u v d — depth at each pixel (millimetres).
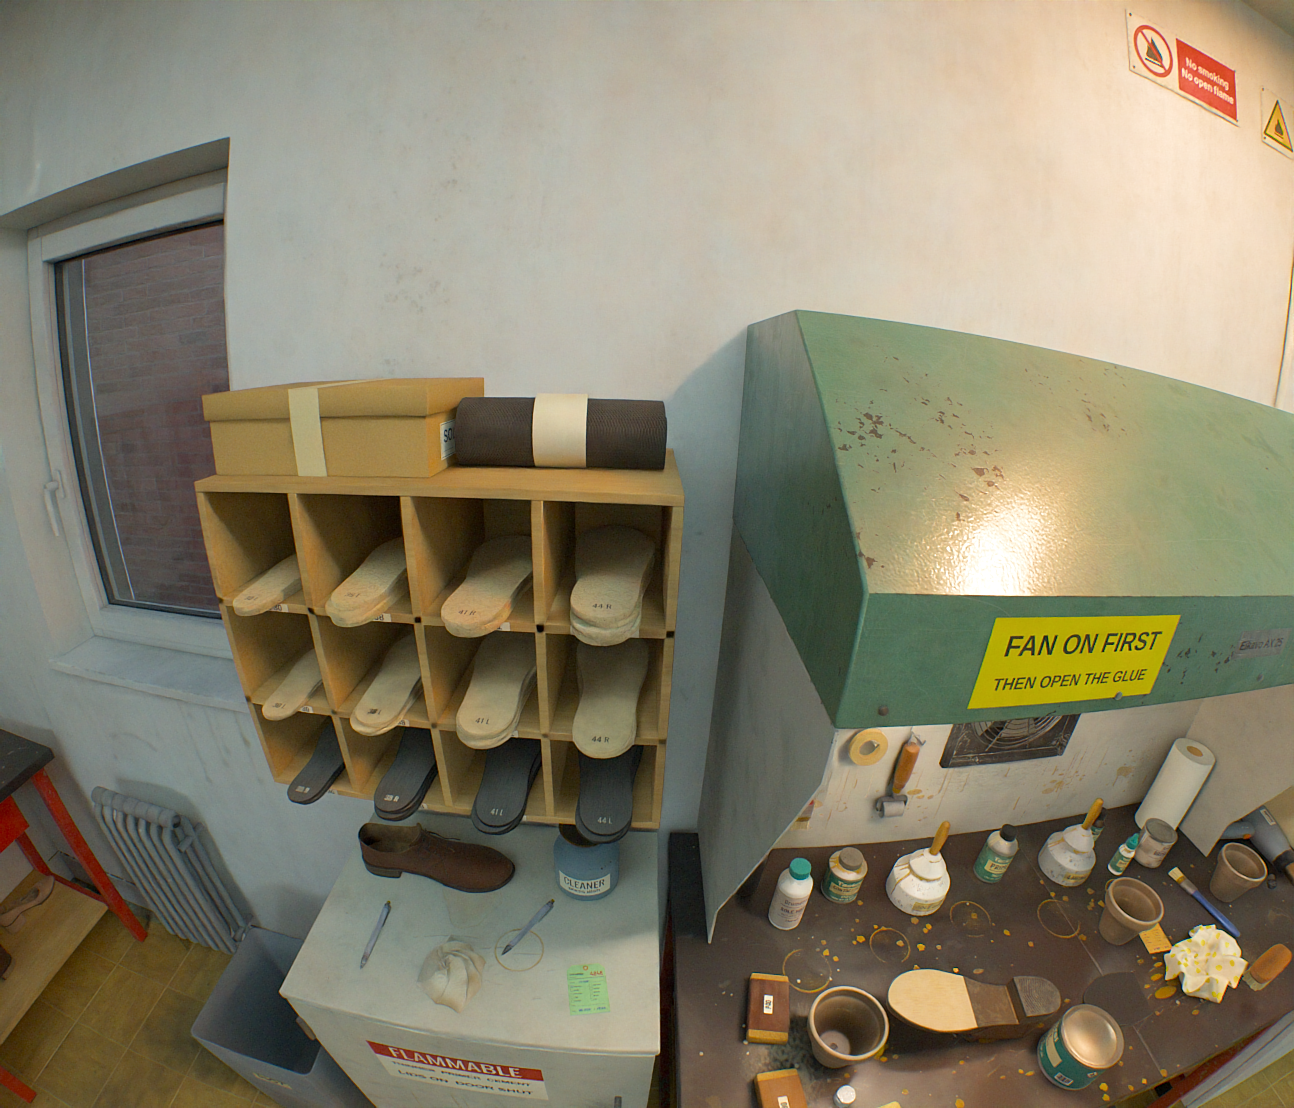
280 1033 1000
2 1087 584
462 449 603
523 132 664
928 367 462
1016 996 569
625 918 837
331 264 721
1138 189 646
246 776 1062
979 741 911
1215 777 827
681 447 814
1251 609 332
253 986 959
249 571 637
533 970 728
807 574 447
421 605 584
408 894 837
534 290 741
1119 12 537
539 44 618
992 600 327
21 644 974
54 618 969
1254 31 494
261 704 655
